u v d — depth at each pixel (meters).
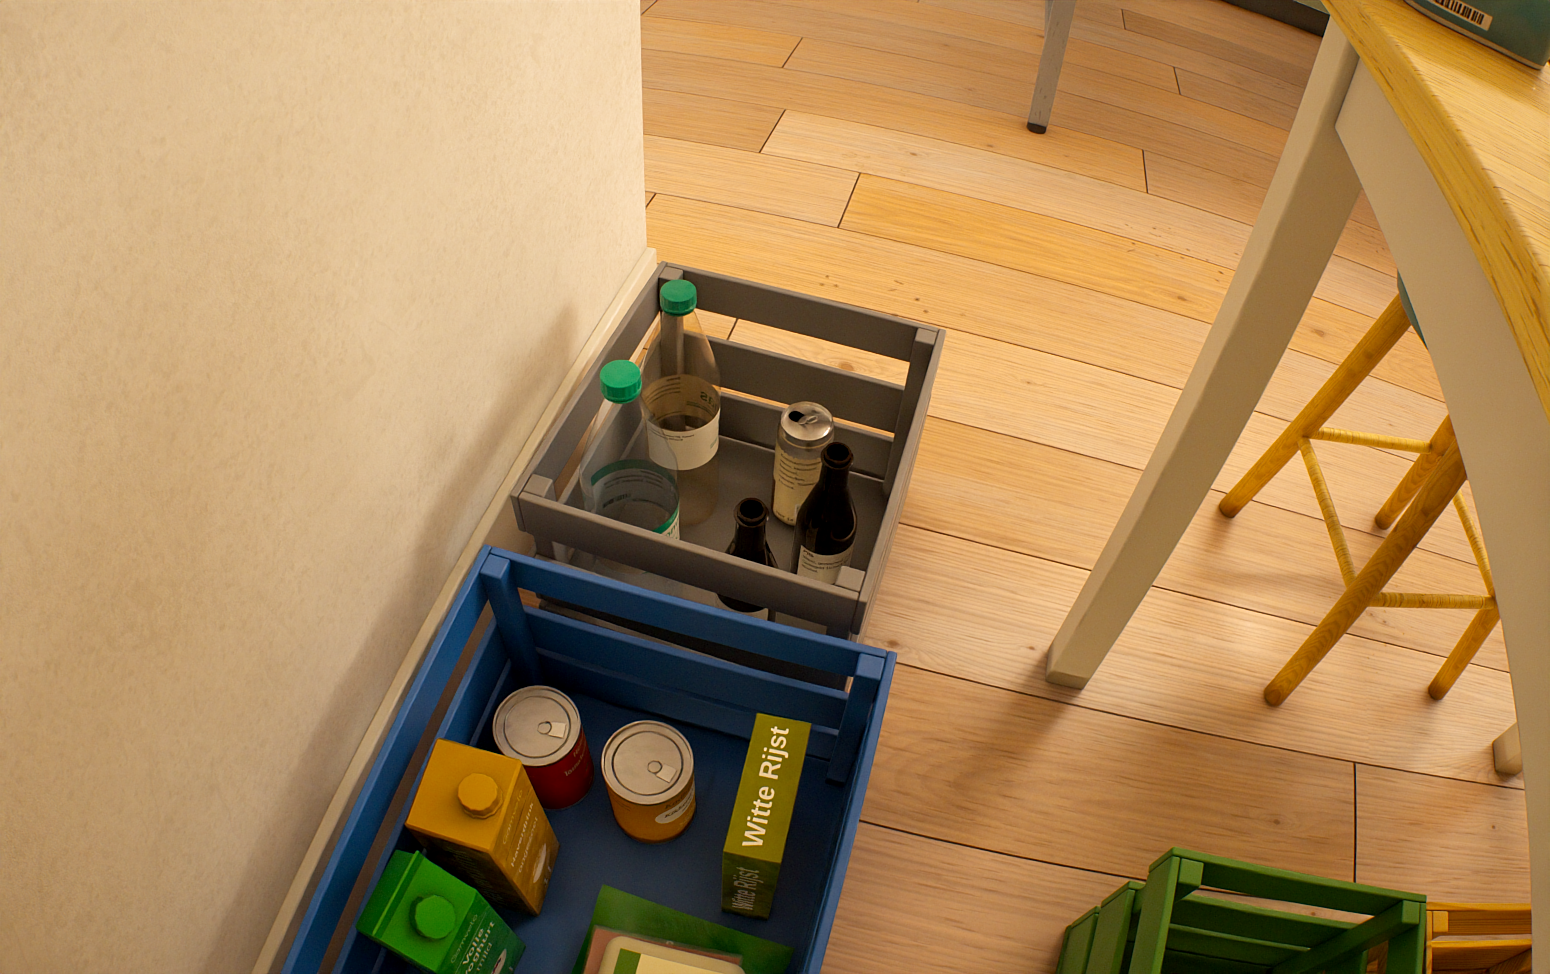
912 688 0.934
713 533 1.038
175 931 0.492
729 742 0.878
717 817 0.827
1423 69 0.275
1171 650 0.968
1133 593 0.799
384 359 0.658
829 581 0.950
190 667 0.496
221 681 0.531
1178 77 1.974
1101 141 1.700
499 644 0.805
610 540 0.754
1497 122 0.255
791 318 0.955
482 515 0.900
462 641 0.723
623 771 0.744
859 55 1.872
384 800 0.625
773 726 0.694
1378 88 0.381
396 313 0.658
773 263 1.369
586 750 0.799
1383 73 0.302
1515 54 0.328
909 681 0.939
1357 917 0.750
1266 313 0.555
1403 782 0.848
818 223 1.442
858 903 0.786
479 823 0.613
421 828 0.606
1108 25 2.151
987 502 1.095
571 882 0.777
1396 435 1.214
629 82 0.973
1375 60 0.311
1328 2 0.368
